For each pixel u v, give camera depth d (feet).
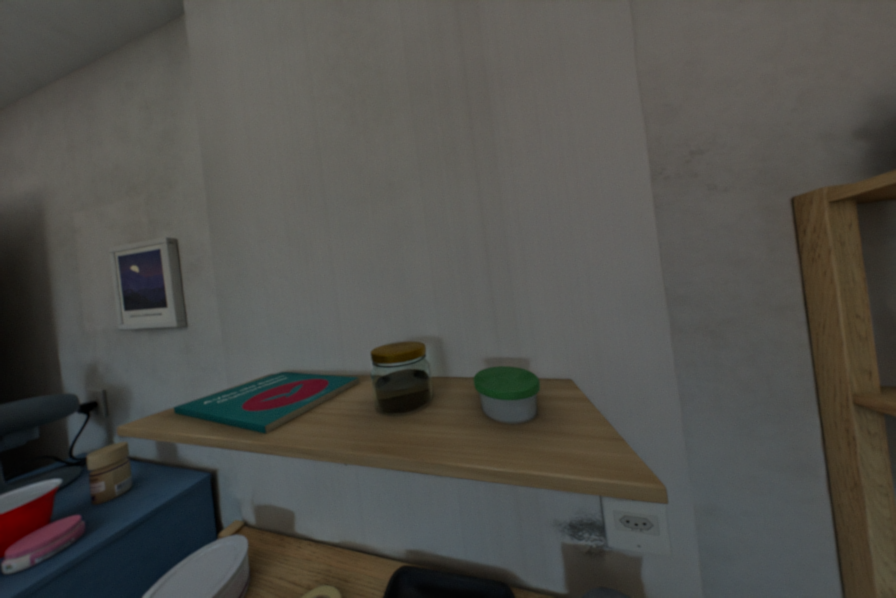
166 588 1.023
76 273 2.215
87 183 2.142
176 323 1.806
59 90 2.214
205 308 1.813
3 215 2.514
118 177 2.032
